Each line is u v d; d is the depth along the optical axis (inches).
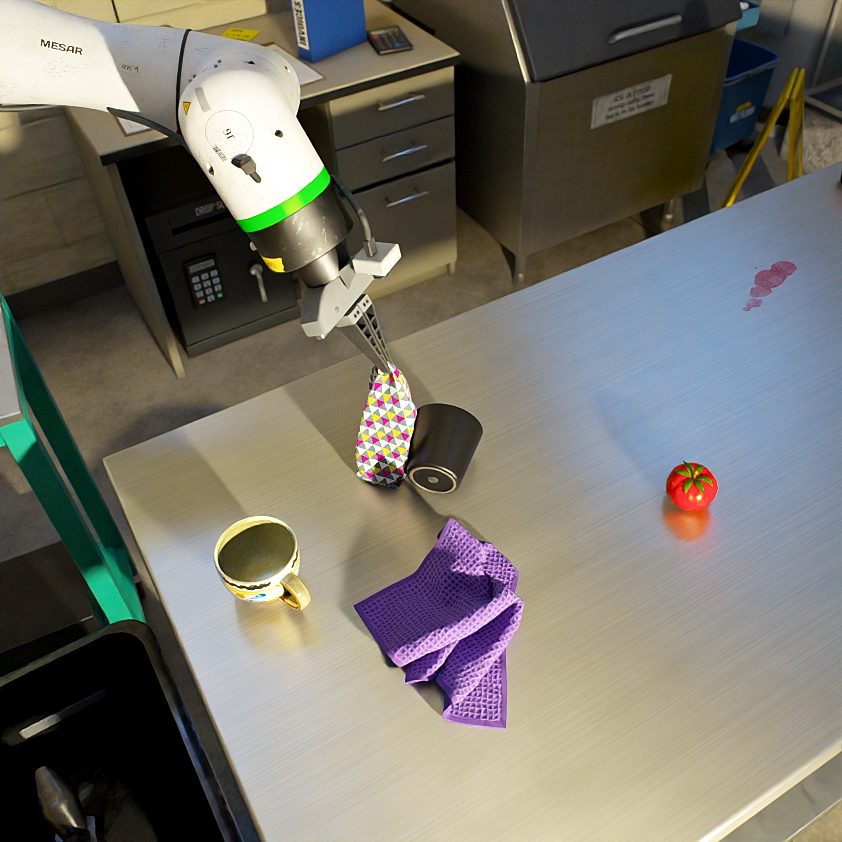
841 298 49.67
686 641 34.49
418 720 32.59
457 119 104.15
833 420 42.82
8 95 34.09
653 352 46.98
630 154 102.98
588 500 39.82
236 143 30.16
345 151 91.77
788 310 49.09
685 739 31.66
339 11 89.45
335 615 35.99
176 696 41.22
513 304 50.49
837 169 59.85
